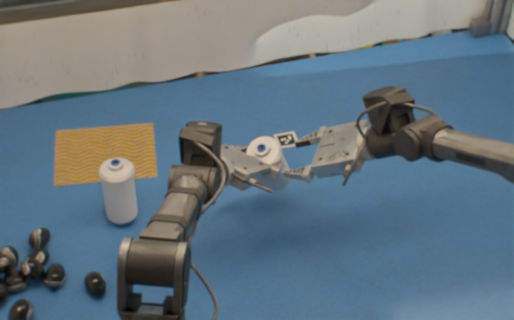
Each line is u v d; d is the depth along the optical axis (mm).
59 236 1791
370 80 2166
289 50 2219
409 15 2248
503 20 2280
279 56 2222
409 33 2284
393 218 1836
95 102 2093
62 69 2072
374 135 1592
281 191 1888
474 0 2276
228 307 1667
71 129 2021
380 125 1563
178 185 1389
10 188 1886
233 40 2134
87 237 1789
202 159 1484
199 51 2144
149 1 754
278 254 1762
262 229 1809
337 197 1877
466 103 2106
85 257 1752
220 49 2142
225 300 1679
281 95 2120
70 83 2101
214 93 2123
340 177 1921
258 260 1750
